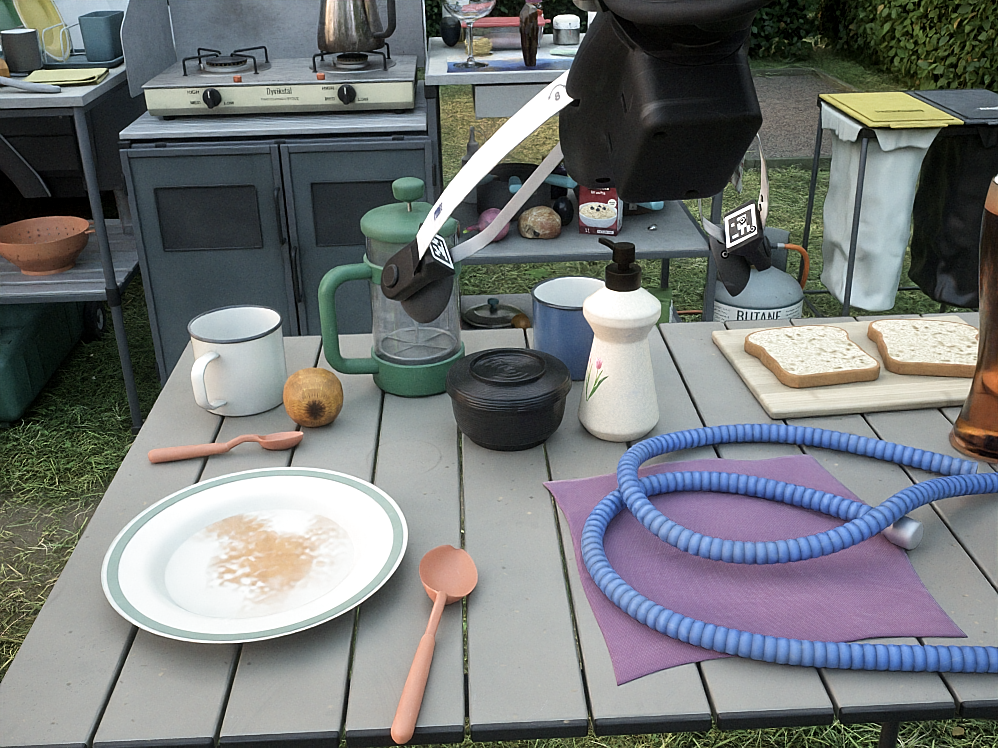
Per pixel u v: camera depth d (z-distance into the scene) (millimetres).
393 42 2547
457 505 843
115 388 2628
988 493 843
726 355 1079
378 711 637
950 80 5097
